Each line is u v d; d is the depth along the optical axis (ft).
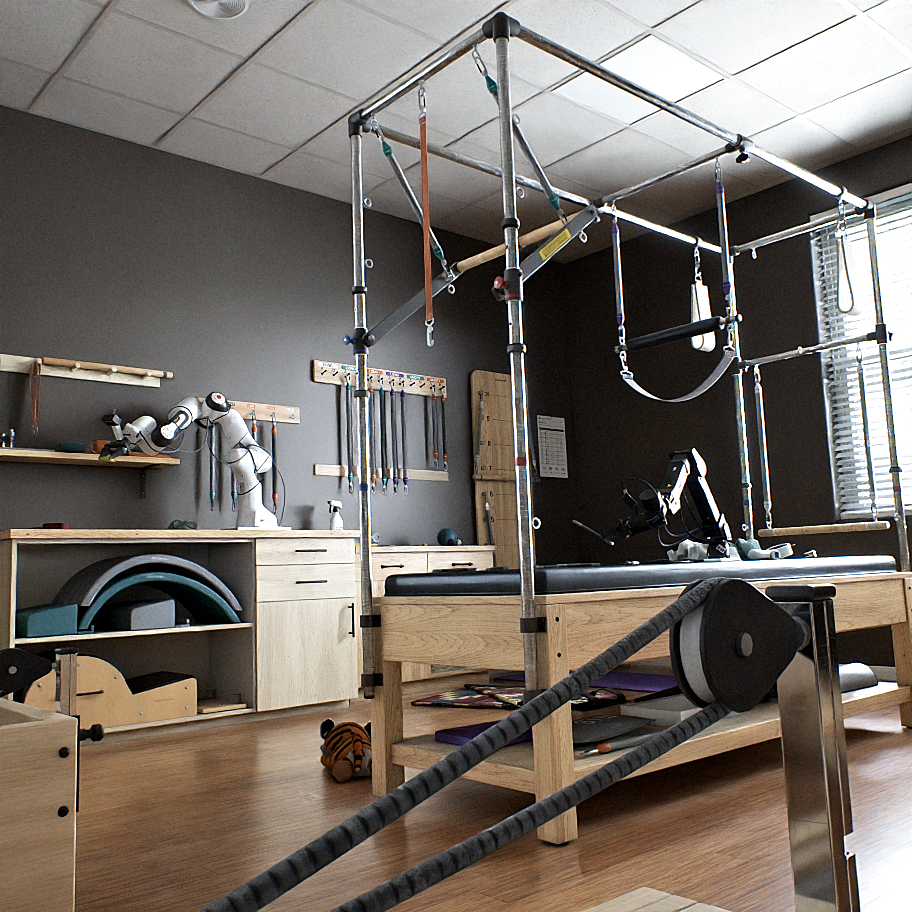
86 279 14.552
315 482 16.877
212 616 14.228
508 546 19.710
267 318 16.639
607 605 7.790
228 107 14.381
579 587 7.746
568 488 21.390
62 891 4.187
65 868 4.207
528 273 7.988
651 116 15.120
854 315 11.754
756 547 11.885
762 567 9.642
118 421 13.349
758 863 6.513
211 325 15.887
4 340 13.632
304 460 16.781
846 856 1.543
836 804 1.536
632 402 20.467
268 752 11.413
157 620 13.098
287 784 9.590
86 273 14.564
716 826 7.469
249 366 16.276
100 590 12.837
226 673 14.529
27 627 11.977
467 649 7.954
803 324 17.488
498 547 19.514
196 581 13.586
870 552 16.274
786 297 17.788
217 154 15.948
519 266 7.924
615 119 15.177
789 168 11.042
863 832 7.155
